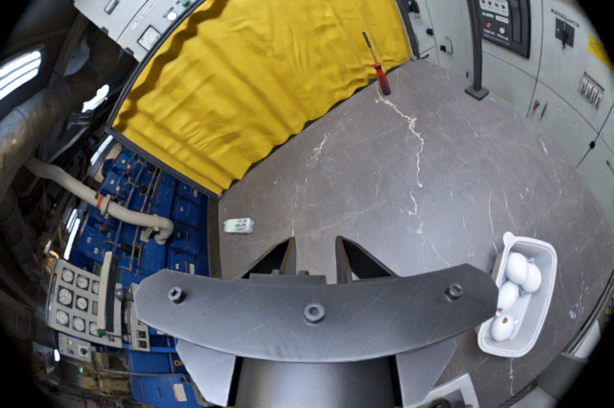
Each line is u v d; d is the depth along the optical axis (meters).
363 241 0.380
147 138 0.497
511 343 0.105
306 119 0.683
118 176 1.512
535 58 0.264
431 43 0.602
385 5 0.388
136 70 0.314
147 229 1.309
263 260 0.095
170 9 0.295
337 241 0.105
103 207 0.840
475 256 0.238
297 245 0.463
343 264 0.080
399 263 0.318
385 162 0.435
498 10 0.269
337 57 0.519
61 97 0.382
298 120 0.659
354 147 0.509
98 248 0.929
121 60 1.316
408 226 0.341
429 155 0.376
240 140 0.645
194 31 0.338
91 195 0.775
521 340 0.090
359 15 0.407
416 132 0.420
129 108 0.407
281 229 0.515
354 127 0.544
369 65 0.568
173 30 0.290
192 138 0.565
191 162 0.634
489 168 0.278
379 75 0.473
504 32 0.336
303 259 0.436
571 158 0.275
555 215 0.140
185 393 0.661
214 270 1.805
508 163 0.250
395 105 0.496
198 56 0.392
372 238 0.372
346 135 0.546
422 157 0.385
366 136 0.504
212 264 1.867
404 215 0.355
